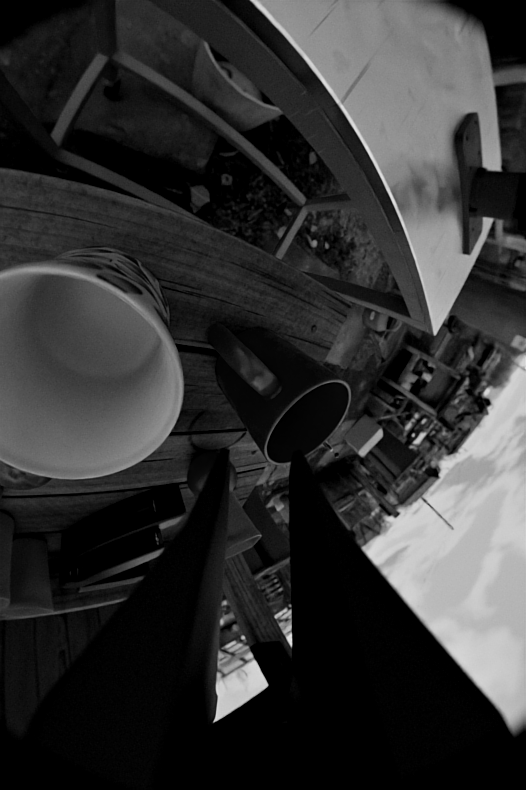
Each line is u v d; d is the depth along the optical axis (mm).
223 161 589
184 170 558
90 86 195
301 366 134
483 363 5494
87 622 433
